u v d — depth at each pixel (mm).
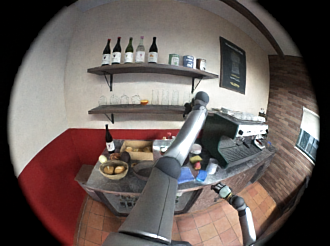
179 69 611
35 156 267
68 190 609
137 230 81
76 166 924
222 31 677
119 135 1000
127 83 828
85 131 916
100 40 590
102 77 758
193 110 407
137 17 548
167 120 1019
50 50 241
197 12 555
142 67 590
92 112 622
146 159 846
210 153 983
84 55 612
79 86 730
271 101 1081
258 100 1121
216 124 834
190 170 752
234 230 514
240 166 736
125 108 694
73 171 831
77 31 425
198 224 794
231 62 832
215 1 296
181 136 342
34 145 277
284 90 688
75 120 847
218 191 480
